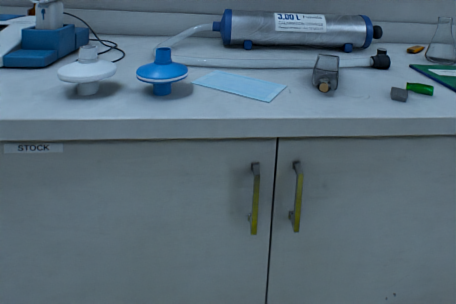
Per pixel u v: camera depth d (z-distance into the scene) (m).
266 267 0.544
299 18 0.932
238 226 0.529
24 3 0.978
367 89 0.643
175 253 0.518
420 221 0.578
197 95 0.559
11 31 0.712
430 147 0.565
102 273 0.504
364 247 0.567
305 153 0.533
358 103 0.568
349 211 0.555
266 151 0.522
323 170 0.540
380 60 0.785
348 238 0.561
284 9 1.095
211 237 0.524
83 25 0.994
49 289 0.495
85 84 0.528
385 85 0.675
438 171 0.573
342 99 0.582
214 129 0.480
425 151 0.565
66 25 0.763
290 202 0.538
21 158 0.469
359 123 0.513
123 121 0.460
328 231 0.554
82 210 0.490
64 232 0.489
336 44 0.953
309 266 0.555
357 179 0.551
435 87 0.682
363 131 0.516
